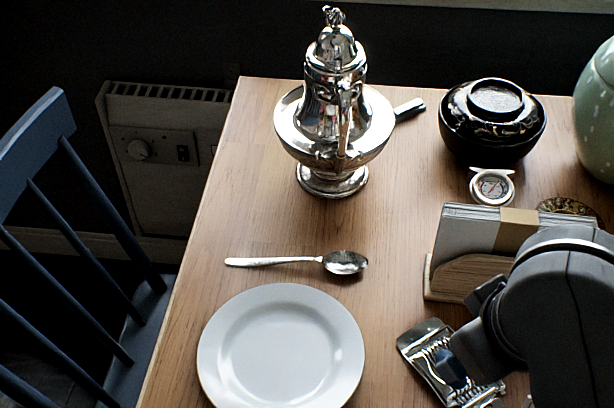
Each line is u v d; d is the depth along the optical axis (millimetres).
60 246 1798
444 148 1010
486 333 531
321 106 842
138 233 1577
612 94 835
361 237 894
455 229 754
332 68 801
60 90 937
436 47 1229
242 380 747
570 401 420
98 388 994
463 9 1168
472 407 730
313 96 841
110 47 1315
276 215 921
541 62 1227
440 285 808
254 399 730
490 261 762
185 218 1518
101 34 1296
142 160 1389
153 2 1230
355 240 890
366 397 739
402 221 912
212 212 926
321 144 859
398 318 807
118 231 1076
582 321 417
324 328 789
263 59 1292
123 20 1266
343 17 787
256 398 731
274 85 1118
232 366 758
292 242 889
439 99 1089
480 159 938
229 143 1022
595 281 407
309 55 818
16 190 890
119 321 1682
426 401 736
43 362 1608
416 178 968
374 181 964
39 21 1292
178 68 1332
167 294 1181
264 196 946
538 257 438
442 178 967
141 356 1099
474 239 761
